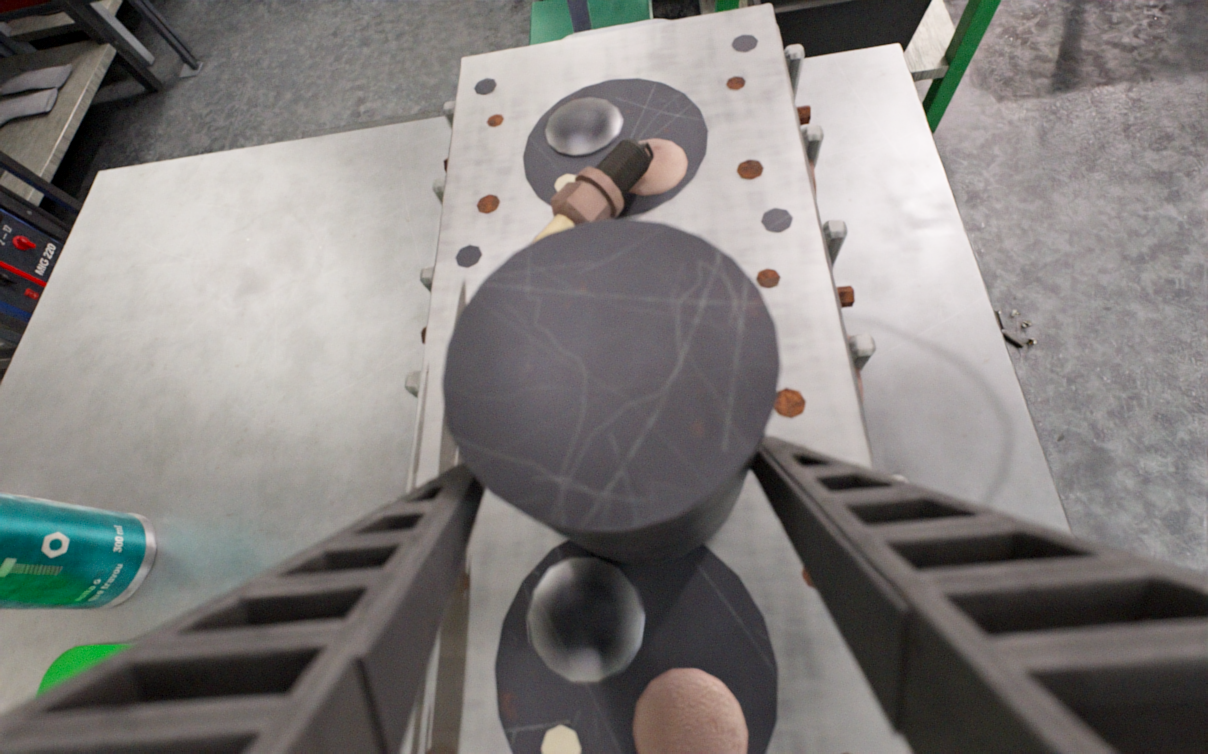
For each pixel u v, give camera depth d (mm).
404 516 91
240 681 59
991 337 298
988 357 294
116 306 424
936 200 337
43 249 1448
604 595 146
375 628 61
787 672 133
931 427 285
